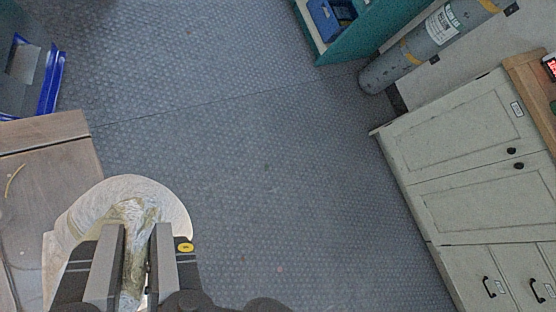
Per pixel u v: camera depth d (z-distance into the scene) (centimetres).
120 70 145.5
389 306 170.7
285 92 184.4
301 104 187.0
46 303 28.3
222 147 156.1
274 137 171.4
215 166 151.5
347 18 211.2
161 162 140.9
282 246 154.1
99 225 10.6
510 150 133.4
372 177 194.1
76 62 138.0
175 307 7.0
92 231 10.8
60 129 46.0
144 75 149.8
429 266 192.4
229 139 159.2
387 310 169.4
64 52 129.0
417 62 179.9
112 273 7.8
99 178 46.3
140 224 9.5
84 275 8.1
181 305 6.9
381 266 176.5
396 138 185.3
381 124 212.5
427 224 183.8
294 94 187.0
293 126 179.4
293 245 156.8
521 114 128.8
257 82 177.7
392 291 174.6
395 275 178.9
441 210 173.4
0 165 41.7
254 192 156.3
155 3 164.4
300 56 198.7
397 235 188.7
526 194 136.0
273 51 190.0
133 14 157.0
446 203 169.6
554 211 129.5
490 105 137.8
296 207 164.2
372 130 206.9
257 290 142.2
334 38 192.9
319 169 178.2
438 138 162.6
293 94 186.6
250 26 188.1
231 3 187.1
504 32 155.9
